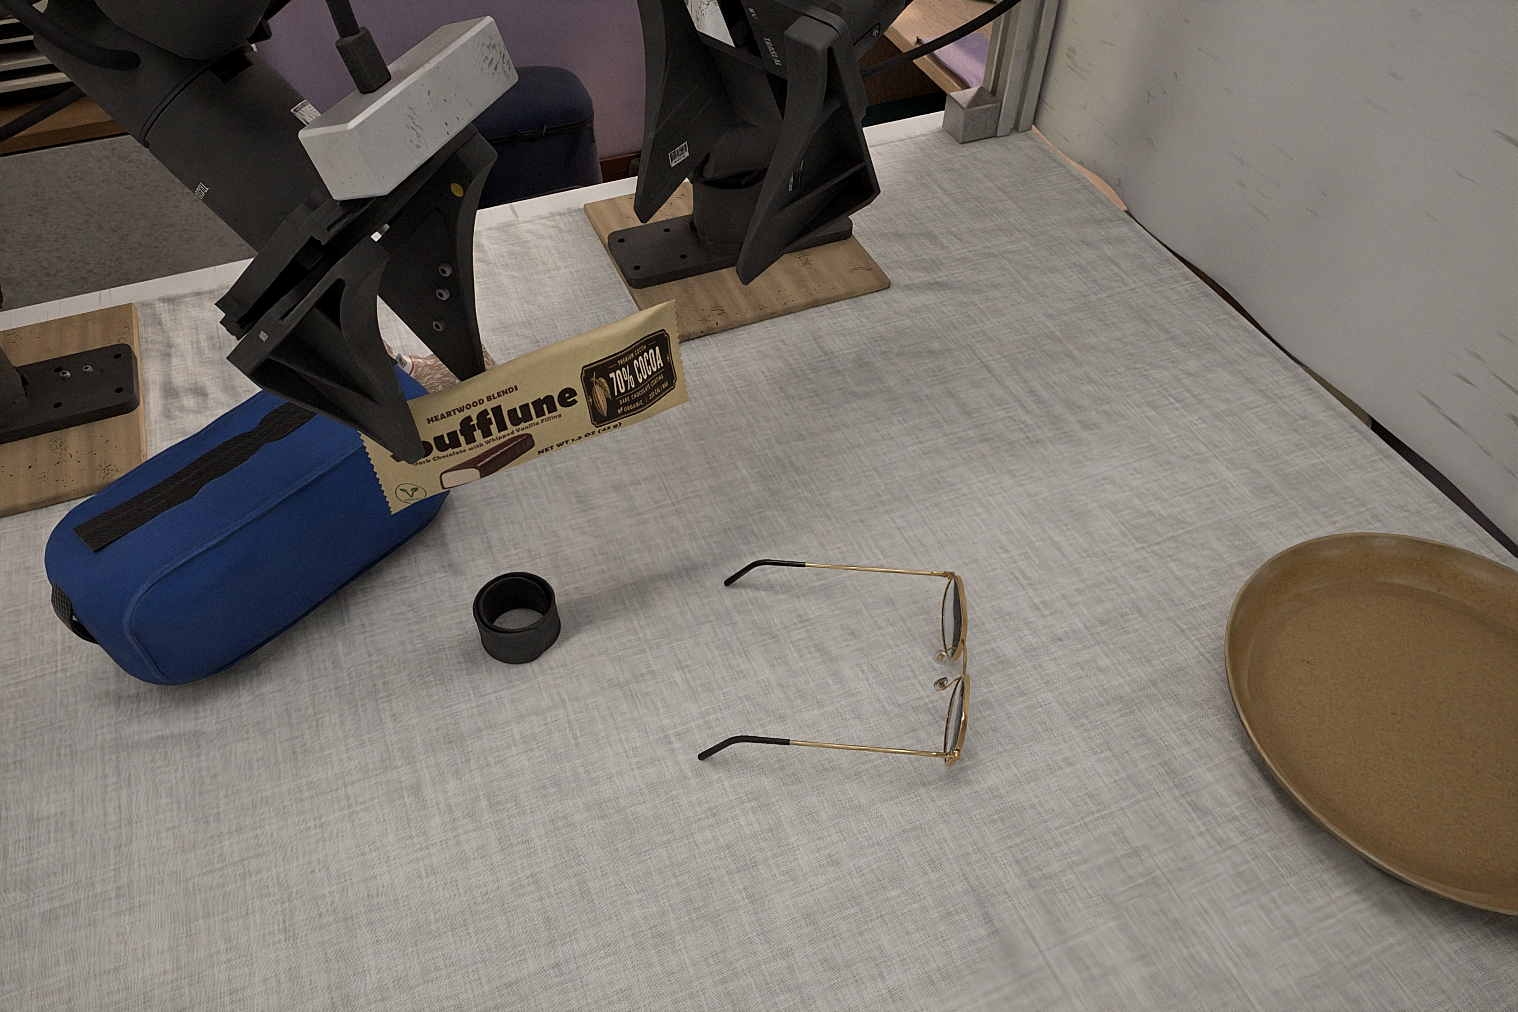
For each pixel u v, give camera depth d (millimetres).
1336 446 776
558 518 723
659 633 662
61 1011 515
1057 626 669
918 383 816
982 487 746
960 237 943
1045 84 1036
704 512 728
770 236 522
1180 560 705
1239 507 736
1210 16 820
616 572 694
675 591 684
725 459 761
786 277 888
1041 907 552
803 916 548
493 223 955
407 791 591
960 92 1040
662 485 744
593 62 2324
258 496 586
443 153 429
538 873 562
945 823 582
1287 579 676
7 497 719
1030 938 542
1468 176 675
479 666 645
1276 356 841
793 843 574
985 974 530
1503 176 655
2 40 1553
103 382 781
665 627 665
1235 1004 522
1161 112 900
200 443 604
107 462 742
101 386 778
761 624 668
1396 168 715
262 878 558
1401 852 567
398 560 698
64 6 381
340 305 398
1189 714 628
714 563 699
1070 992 525
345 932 541
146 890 554
